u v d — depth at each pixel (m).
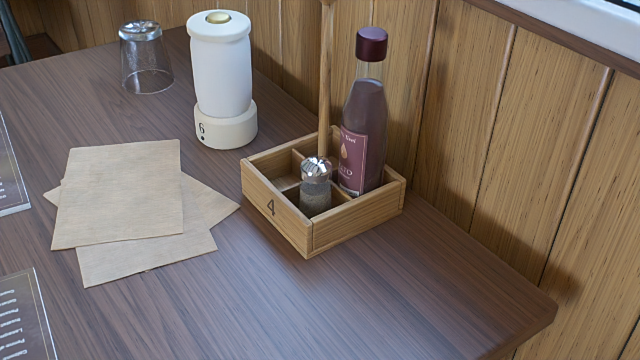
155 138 0.833
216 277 0.639
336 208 0.653
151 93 0.924
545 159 0.644
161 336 0.579
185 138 0.835
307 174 0.638
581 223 0.636
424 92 0.768
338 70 0.901
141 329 0.585
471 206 0.766
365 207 0.675
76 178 0.753
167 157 0.794
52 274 0.636
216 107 0.781
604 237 0.619
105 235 0.678
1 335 0.566
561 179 0.636
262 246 0.676
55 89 0.925
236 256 0.663
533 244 0.700
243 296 0.620
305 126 0.866
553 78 0.602
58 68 0.975
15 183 0.737
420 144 0.805
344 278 0.643
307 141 0.756
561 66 0.591
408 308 0.614
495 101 0.675
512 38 0.630
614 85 0.554
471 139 0.725
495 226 0.741
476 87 0.690
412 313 0.609
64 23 2.210
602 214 0.611
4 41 1.252
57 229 0.684
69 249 0.665
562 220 0.657
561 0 0.527
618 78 0.548
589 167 0.605
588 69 0.568
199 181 0.763
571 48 0.552
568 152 0.618
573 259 0.661
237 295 0.621
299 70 0.991
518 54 0.627
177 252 0.663
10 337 0.565
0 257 0.653
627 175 0.574
